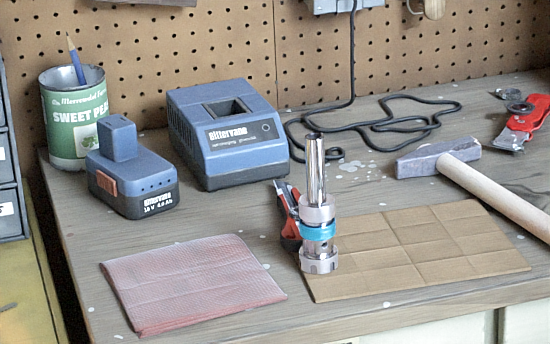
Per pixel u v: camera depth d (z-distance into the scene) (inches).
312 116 68.26
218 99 63.11
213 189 60.17
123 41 65.28
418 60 70.72
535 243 54.69
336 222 56.86
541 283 52.08
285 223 55.77
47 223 68.37
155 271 53.48
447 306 51.18
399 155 63.33
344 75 69.78
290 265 53.91
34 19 63.44
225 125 60.36
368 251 54.35
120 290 52.23
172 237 56.63
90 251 55.80
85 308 51.52
